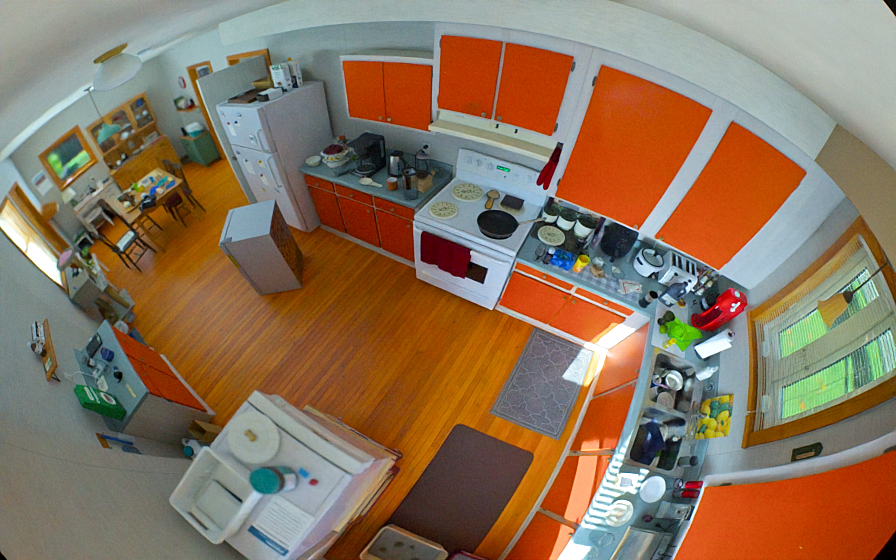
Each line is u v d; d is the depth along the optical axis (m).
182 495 0.507
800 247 0.945
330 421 1.486
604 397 1.862
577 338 2.462
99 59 0.398
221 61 2.421
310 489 0.668
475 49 1.213
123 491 0.387
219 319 2.480
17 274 0.813
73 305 1.646
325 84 2.261
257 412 0.790
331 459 0.741
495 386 2.248
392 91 1.753
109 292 2.103
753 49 0.366
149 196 2.540
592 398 2.099
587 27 0.840
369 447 1.314
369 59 1.610
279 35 1.906
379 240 2.904
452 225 2.084
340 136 2.630
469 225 2.090
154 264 2.862
